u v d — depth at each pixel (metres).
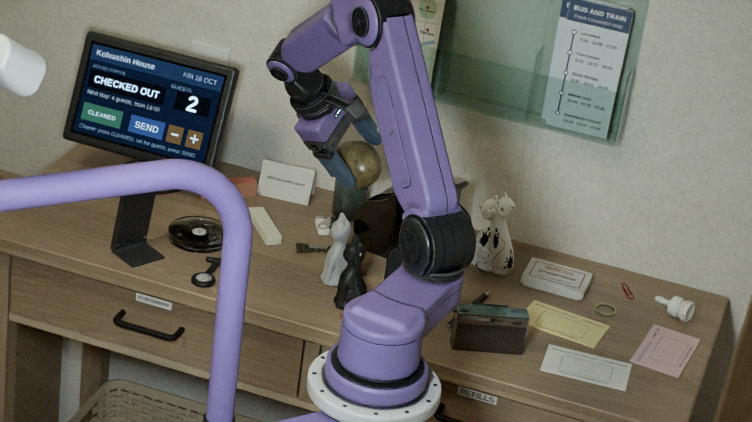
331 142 2.529
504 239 2.797
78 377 3.365
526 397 2.542
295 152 3.006
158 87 2.854
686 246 2.843
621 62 2.716
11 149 3.196
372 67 2.241
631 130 2.791
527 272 2.803
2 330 2.833
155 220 2.839
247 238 1.901
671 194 2.814
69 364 3.359
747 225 2.794
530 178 2.883
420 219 2.182
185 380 3.285
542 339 2.662
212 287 2.676
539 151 2.858
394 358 2.100
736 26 2.667
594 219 2.876
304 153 3.001
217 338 1.961
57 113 3.131
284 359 2.681
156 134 2.855
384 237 2.794
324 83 2.515
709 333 2.740
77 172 1.775
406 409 2.120
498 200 2.786
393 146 2.223
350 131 2.955
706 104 2.733
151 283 2.674
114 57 2.871
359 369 2.111
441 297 2.183
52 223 2.789
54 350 3.280
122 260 2.714
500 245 2.799
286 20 2.908
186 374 3.278
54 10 3.045
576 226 2.892
